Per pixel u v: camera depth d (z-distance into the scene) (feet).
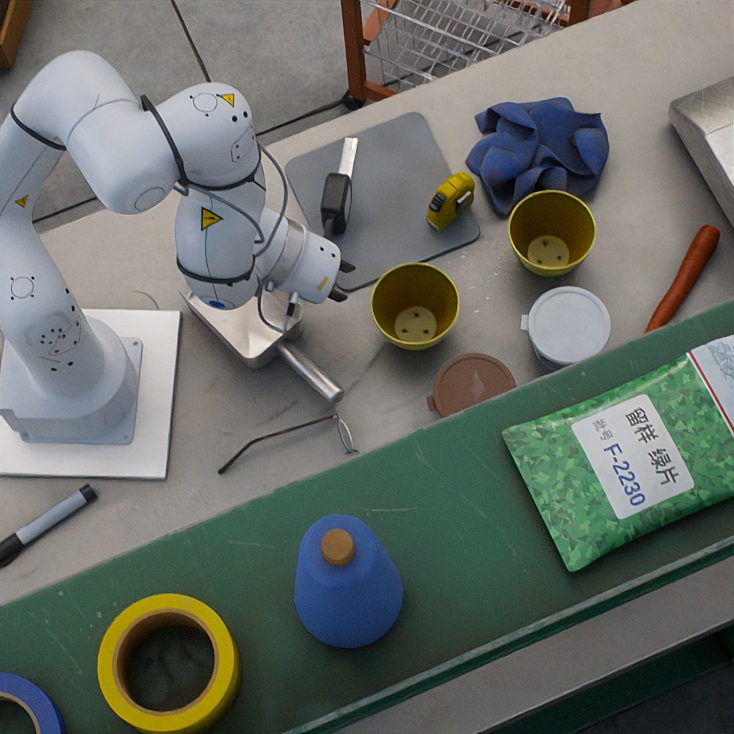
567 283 5.766
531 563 3.960
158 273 5.851
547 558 3.964
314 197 5.931
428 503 4.033
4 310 4.796
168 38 9.566
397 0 8.736
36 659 3.917
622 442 3.978
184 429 5.605
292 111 9.329
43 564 5.433
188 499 5.503
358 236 5.860
